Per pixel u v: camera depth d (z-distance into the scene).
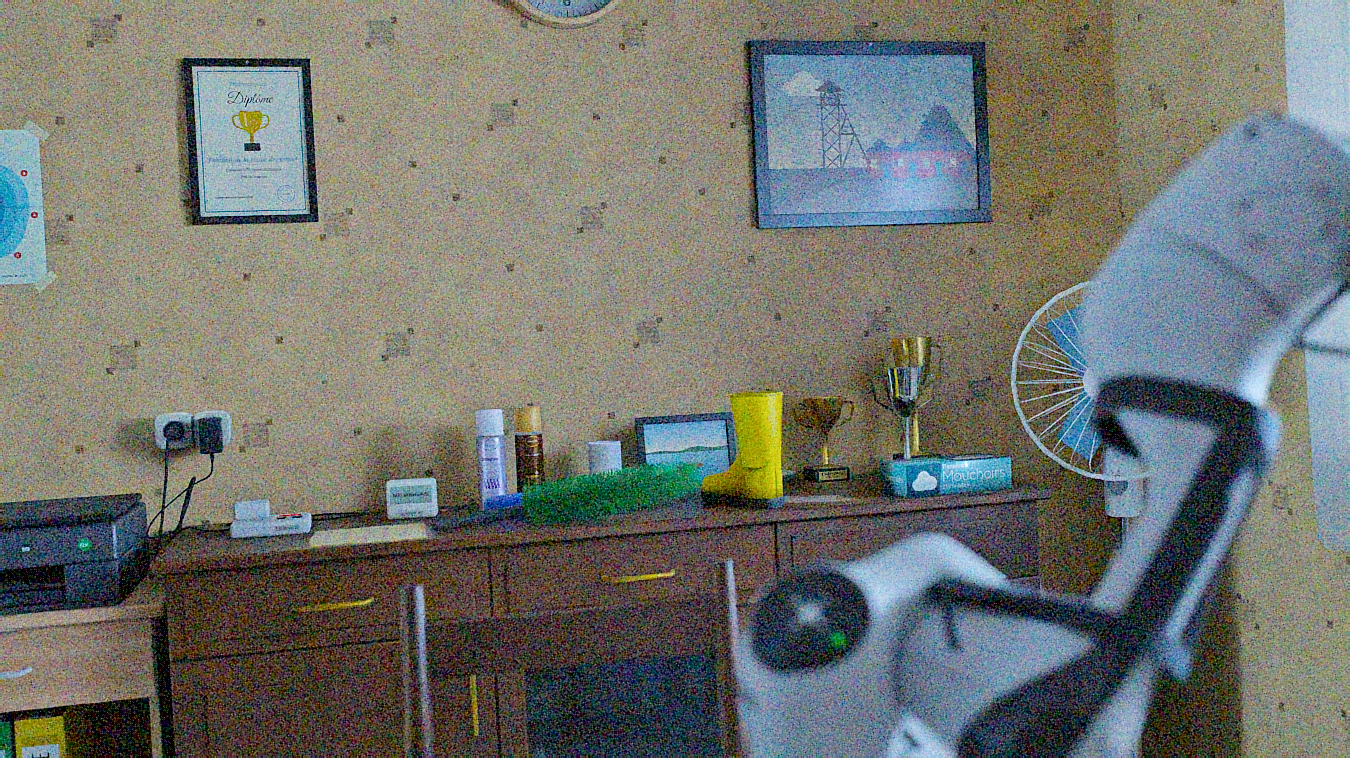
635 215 2.812
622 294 2.808
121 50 2.566
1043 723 0.667
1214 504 0.691
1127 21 3.017
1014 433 3.029
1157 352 0.723
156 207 2.584
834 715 0.687
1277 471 2.605
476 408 2.737
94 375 2.561
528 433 2.620
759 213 2.858
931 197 2.959
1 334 2.521
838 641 0.681
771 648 0.693
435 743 2.266
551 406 2.774
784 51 2.867
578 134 2.781
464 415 2.731
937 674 0.715
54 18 2.537
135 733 2.573
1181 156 2.849
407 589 1.401
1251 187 0.730
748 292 2.874
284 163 2.633
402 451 2.702
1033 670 0.686
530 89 2.756
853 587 0.704
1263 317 0.724
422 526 2.402
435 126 2.710
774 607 0.709
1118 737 0.682
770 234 2.884
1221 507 0.694
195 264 2.603
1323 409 2.230
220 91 2.602
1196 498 0.691
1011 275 3.023
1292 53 2.213
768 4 2.877
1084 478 3.073
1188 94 2.814
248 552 2.194
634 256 2.813
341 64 2.664
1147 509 0.705
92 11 2.552
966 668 0.704
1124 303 0.743
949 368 2.989
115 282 2.568
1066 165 3.053
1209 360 0.713
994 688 0.690
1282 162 0.730
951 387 2.991
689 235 2.841
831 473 2.805
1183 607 0.701
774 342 2.889
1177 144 2.861
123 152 2.569
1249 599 2.708
